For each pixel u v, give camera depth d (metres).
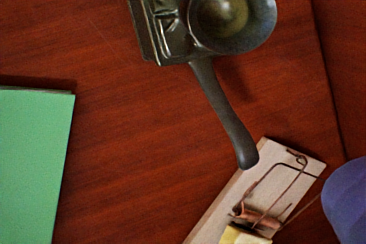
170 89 0.254
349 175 0.060
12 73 0.218
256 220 0.296
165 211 0.281
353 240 0.052
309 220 0.337
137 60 0.241
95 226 0.265
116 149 0.253
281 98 0.287
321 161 0.321
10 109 0.213
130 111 0.249
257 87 0.277
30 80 0.222
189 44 0.226
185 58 0.230
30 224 0.237
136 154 0.260
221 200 0.289
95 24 0.225
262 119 0.287
